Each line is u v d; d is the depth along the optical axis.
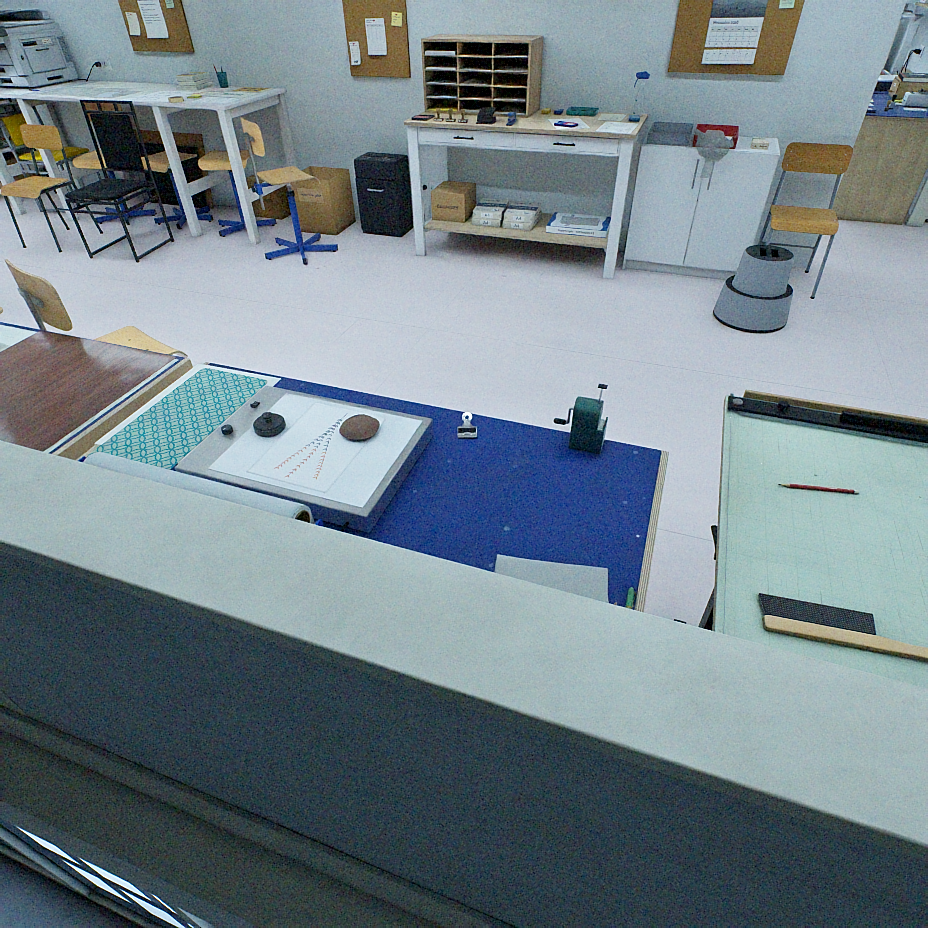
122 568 0.871
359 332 3.584
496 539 1.264
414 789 1.048
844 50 3.442
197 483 1.069
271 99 4.581
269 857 1.678
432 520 1.310
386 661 0.747
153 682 1.176
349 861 1.478
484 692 0.714
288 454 1.405
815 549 1.069
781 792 0.623
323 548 0.894
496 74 3.904
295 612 0.806
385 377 3.191
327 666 0.859
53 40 4.929
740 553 1.065
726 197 3.725
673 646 0.757
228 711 1.130
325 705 0.951
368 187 4.621
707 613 1.373
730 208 3.755
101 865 1.994
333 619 0.797
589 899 1.091
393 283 4.123
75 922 4.086
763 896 0.837
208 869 1.658
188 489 1.061
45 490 1.004
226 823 1.667
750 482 1.207
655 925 1.058
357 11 4.150
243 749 1.248
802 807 0.616
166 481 1.076
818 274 3.743
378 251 4.584
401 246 4.656
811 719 0.682
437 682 0.725
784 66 3.558
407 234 4.859
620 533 1.271
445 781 0.976
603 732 0.674
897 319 3.594
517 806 0.938
